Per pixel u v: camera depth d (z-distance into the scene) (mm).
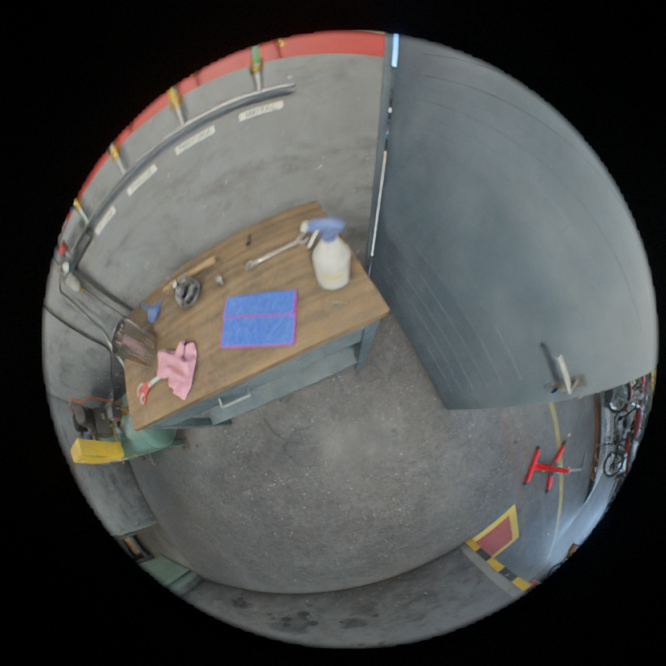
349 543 957
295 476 1130
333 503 1074
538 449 1070
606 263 120
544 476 991
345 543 957
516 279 429
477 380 814
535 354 449
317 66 140
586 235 148
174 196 367
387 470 1149
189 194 405
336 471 1148
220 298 560
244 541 898
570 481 861
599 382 202
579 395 282
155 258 510
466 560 643
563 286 278
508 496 994
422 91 216
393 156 570
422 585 566
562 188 143
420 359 1345
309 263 591
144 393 450
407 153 503
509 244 395
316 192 693
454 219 537
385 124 446
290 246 608
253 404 1031
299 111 319
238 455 1154
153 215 360
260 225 651
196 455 1121
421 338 1197
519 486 1010
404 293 1142
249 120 279
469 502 1028
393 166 614
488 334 646
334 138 473
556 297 314
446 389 1153
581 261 195
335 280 520
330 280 518
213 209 525
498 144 213
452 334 876
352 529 1003
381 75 205
